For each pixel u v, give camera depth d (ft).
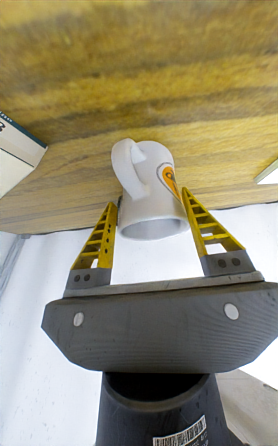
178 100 0.347
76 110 0.341
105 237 0.284
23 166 0.348
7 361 0.840
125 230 0.425
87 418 0.670
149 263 1.067
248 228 1.105
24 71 0.261
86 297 0.222
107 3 0.202
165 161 0.429
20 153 0.336
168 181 0.376
